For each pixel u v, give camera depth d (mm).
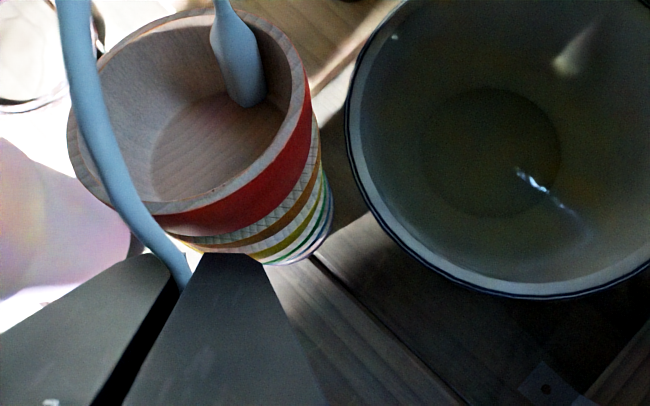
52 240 209
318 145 135
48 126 313
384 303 268
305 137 111
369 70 222
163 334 72
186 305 80
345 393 261
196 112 147
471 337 260
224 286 87
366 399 259
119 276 89
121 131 132
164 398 59
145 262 95
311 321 270
